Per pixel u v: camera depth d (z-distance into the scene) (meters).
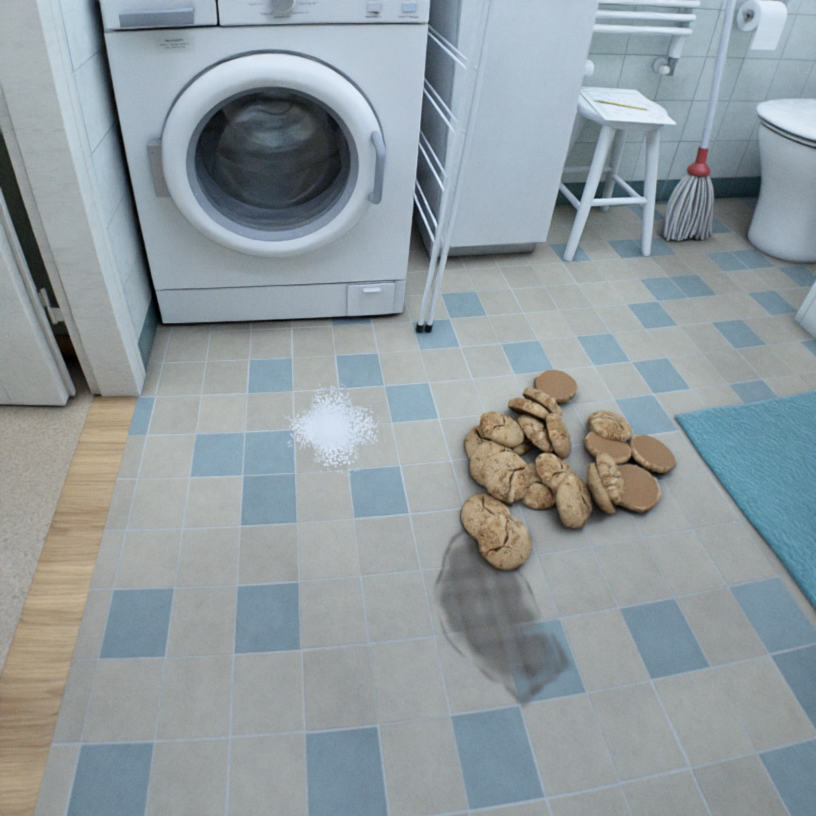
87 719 0.626
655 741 0.604
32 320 0.962
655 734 0.610
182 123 0.988
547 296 1.414
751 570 0.783
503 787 0.573
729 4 1.397
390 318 1.345
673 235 1.620
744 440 0.996
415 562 0.824
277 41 0.974
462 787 0.574
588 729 0.620
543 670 0.682
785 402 1.070
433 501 0.918
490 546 0.814
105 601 0.757
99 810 0.547
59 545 0.826
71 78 0.824
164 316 1.283
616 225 1.723
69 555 0.813
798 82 1.668
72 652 0.693
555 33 1.205
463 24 1.180
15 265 0.911
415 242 1.638
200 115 0.988
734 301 1.380
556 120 1.320
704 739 0.601
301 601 0.770
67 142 0.812
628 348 1.239
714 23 1.540
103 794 0.561
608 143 1.418
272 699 0.656
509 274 1.500
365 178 1.082
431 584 0.792
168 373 1.176
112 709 0.637
